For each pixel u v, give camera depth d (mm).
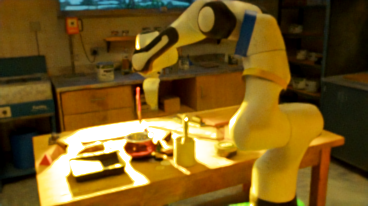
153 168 1442
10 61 3245
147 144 1510
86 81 3156
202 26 931
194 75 3416
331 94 3212
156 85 1354
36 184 3107
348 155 3127
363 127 2948
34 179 3200
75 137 1818
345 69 3363
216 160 1503
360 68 3446
